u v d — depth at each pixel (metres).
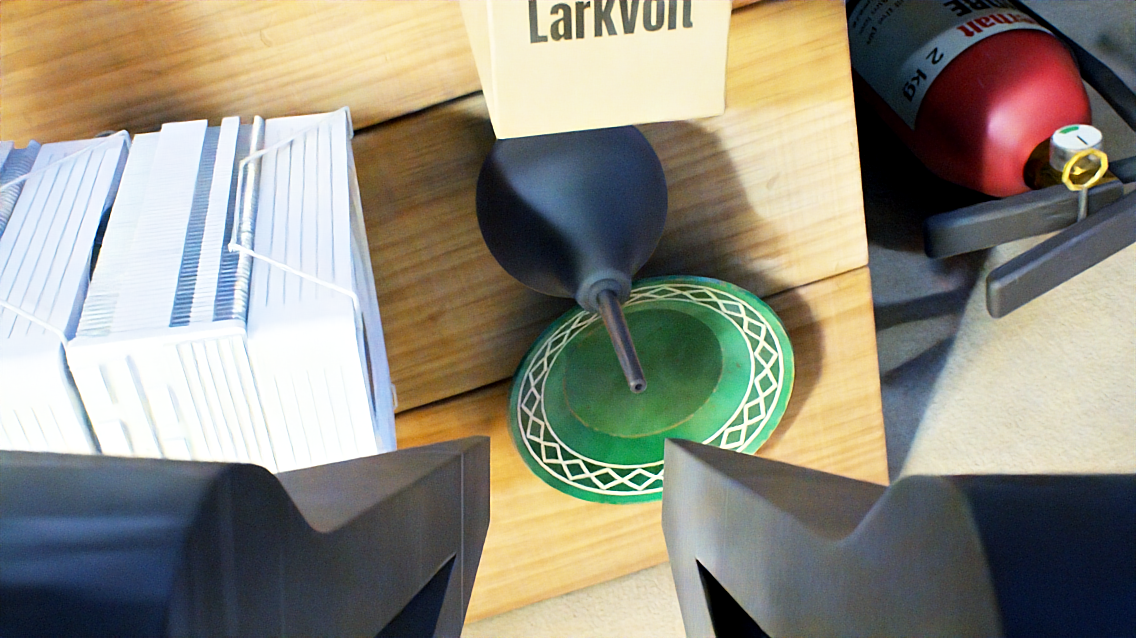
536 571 0.563
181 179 0.314
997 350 0.638
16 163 0.331
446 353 0.468
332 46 0.379
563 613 0.575
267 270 0.278
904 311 0.684
